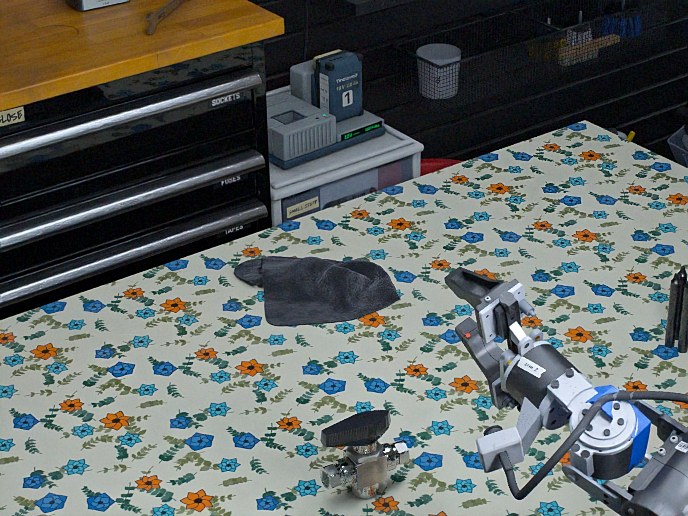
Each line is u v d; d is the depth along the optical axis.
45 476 1.772
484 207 2.334
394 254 2.212
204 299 2.112
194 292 2.129
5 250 2.243
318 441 1.822
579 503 1.713
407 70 3.247
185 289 2.136
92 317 2.076
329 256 2.210
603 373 1.937
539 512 1.700
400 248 2.227
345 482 1.697
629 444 1.263
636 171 2.431
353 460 1.700
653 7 3.373
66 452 1.812
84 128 2.244
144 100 2.311
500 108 3.442
